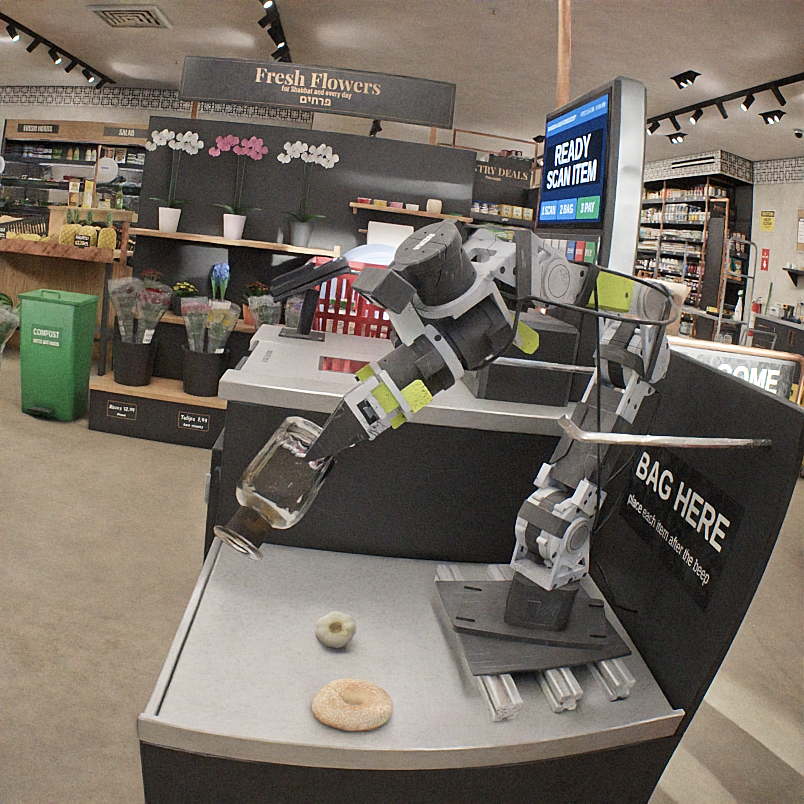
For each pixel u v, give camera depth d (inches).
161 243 141.17
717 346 67.99
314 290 56.95
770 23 102.28
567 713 22.85
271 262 140.38
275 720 22.94
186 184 139.40
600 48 169.57
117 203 230.15
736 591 20.37
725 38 124.43
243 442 39.27
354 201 137.95
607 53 172.26
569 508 27.25
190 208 139.96
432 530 39.32
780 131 182.21
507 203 287.69
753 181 251.22
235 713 23.12
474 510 39.03
